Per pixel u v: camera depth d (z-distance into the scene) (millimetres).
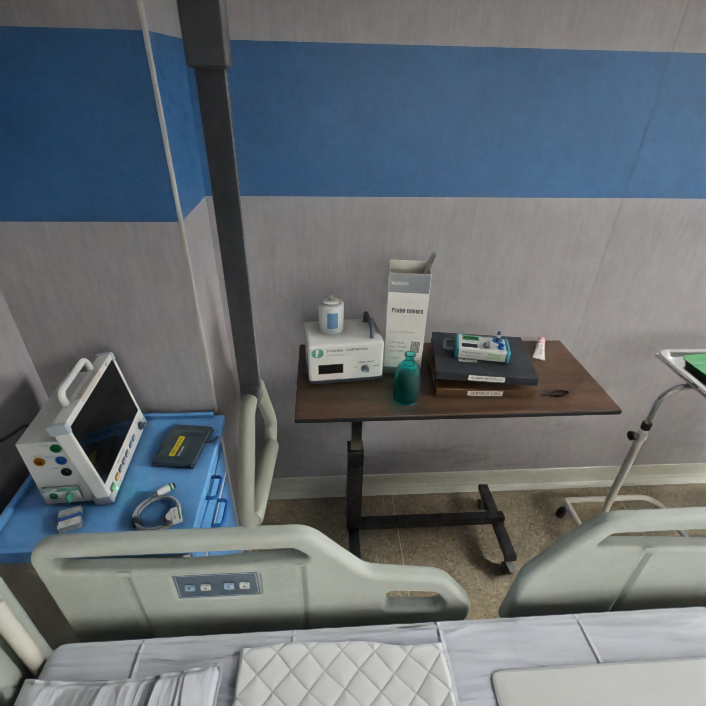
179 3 337
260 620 1064
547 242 1577
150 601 992
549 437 2099
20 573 1101
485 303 1693
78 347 1356
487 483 2223
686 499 2191
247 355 510
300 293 1621
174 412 1513
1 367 1240
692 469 2280
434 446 2082
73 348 1356
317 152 1372
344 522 2039
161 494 1184
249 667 930
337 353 1383
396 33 1223
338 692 899
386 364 1490
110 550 888
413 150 1386
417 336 1424
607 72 1306
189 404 1499
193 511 1170
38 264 1211
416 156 1396
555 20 1231
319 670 930
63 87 1000
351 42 1228
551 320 1752
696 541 1041
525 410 1353
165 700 834
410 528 2020
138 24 949
